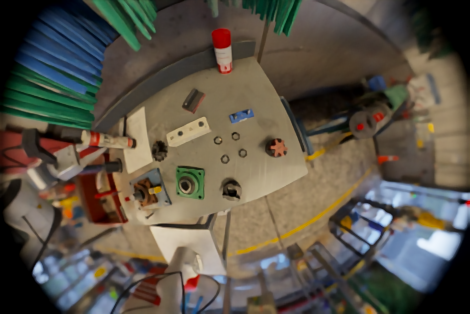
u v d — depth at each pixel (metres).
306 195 1.219
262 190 0.344
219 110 0.360
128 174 0.343
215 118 0.358
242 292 1.075
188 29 0.193
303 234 1.178
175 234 0.367
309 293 1.001
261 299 0.616
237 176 0.347
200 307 0.991
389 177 1.063
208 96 0.363
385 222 1.124
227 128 0.356
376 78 0.653
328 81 0.871
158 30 0.152
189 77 0.369
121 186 0.338
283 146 0.301
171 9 0.113
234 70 0.371
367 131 0.291
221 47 0.235
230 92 0.364
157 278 0.747
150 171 0.333
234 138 0.354
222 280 1.107
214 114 0.359
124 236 1.130
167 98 0.363
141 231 1.157
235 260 1.149
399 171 0.805
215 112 0.359
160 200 0.327
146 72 0.266
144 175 0.332
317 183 1.229
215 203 0.340
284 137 0.355
